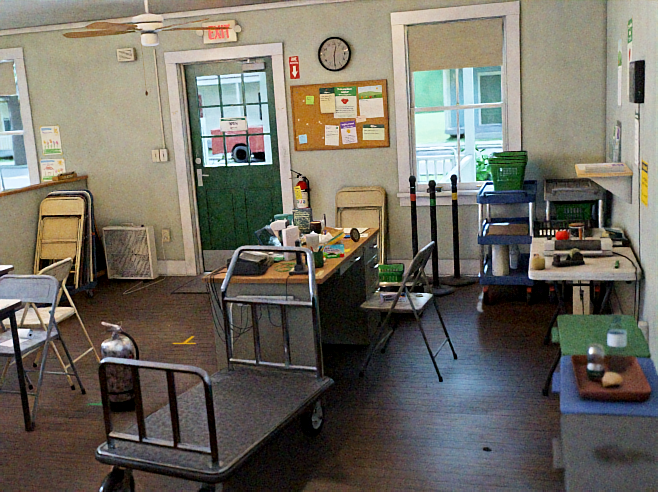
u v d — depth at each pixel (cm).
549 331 508.1
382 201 704.8
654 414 234.3
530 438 378.7
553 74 652.0
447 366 483.2
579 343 301.1
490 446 373.1
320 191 728.4
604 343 299.3
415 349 518.5
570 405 244.7
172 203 772.8
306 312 421.4
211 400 302.7
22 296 456.9
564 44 645.0
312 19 697.8
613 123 574.9
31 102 793.1
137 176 777.3
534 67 655.0
